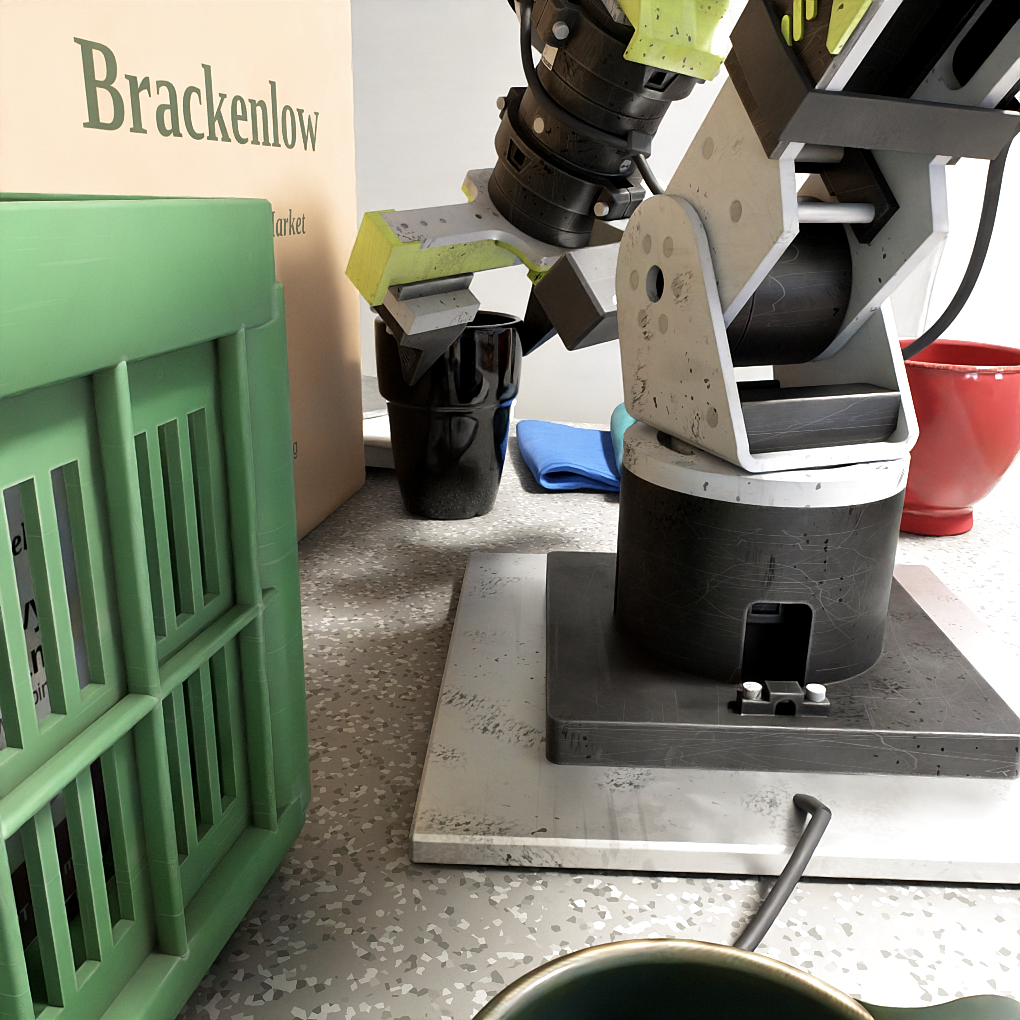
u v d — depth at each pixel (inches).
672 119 28.27
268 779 9.24
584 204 16.23
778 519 11.51
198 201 7.20
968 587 18.08
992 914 9.86
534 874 10.29
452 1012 8.55
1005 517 22.07
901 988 8.91
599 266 14.55
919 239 11.40
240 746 9.16
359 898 9.89
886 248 11.90
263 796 9.30
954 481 19.84
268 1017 8.46
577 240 17.13
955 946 9.43
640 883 10.19
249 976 8.90
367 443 23.84
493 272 30.65
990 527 21.38
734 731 11.33
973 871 10.15
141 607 6.90
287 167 17.78
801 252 12.17
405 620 16.22
